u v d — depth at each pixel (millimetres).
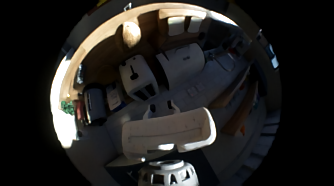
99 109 251
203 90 663
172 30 238
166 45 355
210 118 104
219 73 715
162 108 629
